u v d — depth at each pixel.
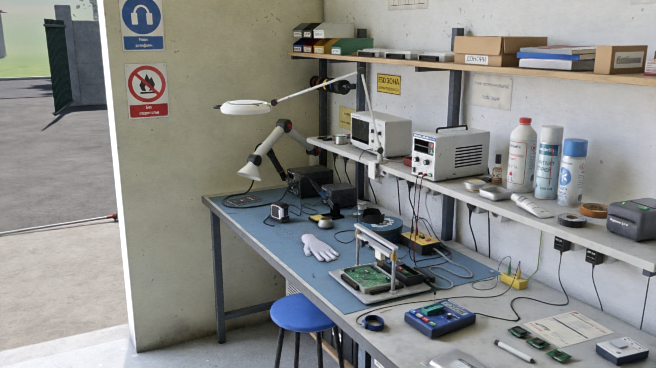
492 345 1.600
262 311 3.464
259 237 2.436
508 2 2.011
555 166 1.758
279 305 2.448
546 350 1.575
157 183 2.994
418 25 2.473
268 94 3.170
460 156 2.014
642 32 1.595
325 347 2.859
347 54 2.634
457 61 1.945
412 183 2.547
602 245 1.408
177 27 2.865
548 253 1.987
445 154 1.977
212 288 3.276
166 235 3.079
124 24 2.745
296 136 3.069
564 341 1.619
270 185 3.301
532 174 1.851
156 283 3.113
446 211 2.360
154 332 3.171
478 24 2.154
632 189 1.678
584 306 1.826
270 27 3.089
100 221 5.342
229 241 3.259
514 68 1.700
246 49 3.055
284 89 3.208
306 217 2.697
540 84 1.930
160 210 3.033
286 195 3.059
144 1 2.764
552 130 1.731
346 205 2.838
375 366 1.680
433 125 2.464
